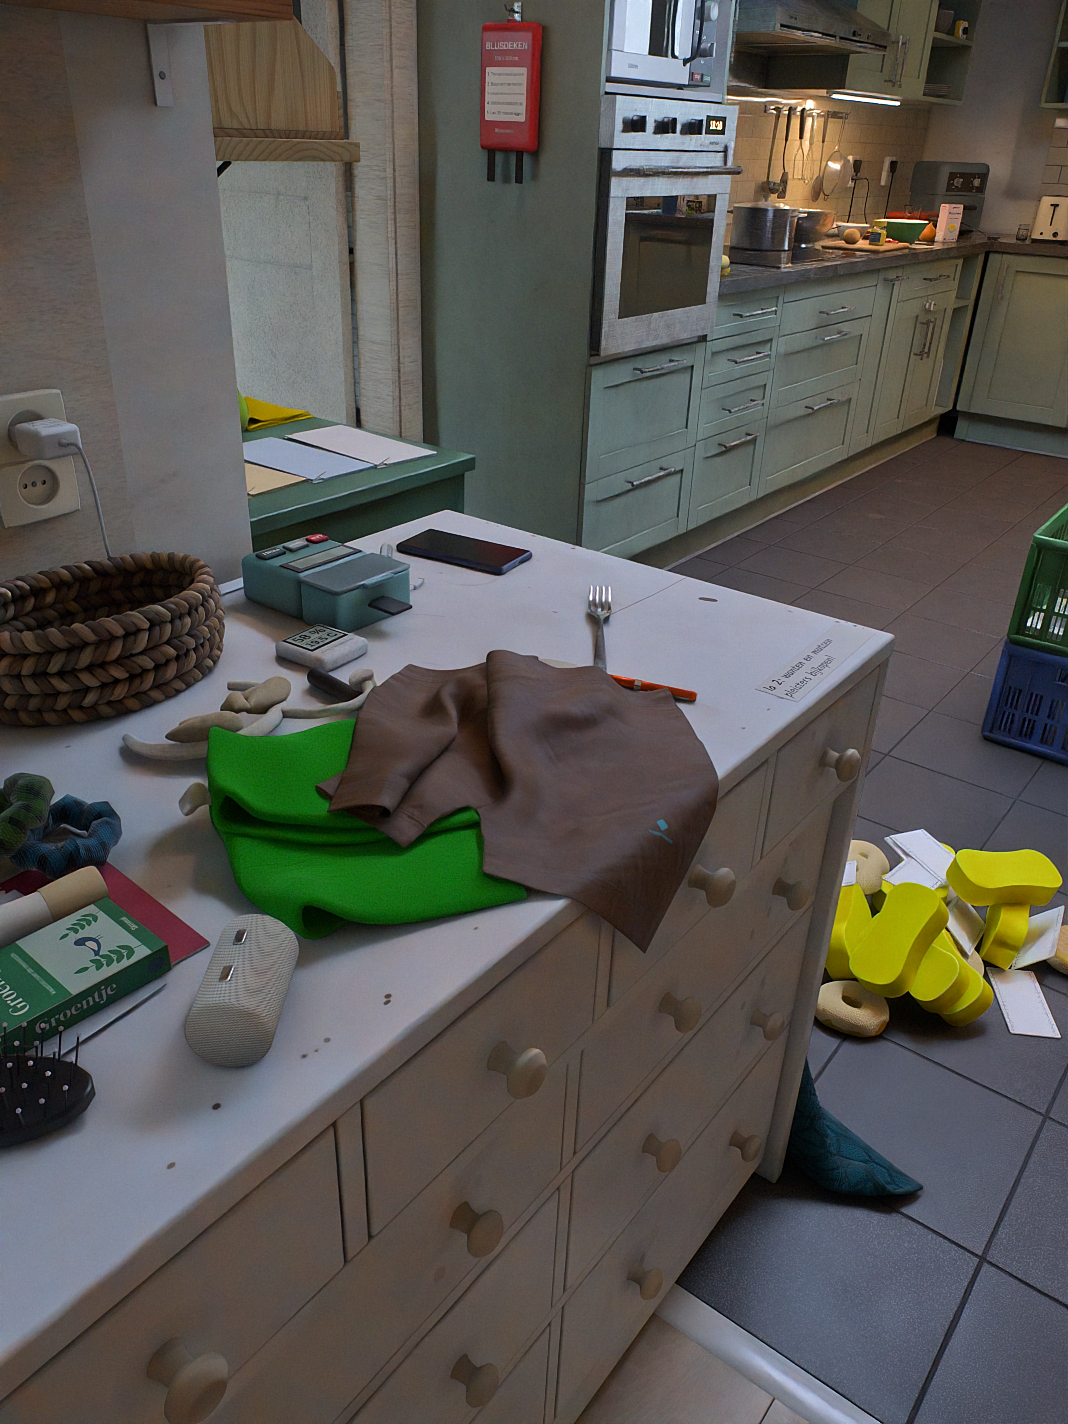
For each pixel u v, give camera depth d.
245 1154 0.528
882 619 3.303
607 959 0.798
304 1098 0.559
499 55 2.604
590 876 0.732
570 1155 0.916
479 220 2.857
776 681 1.011
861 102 4.818
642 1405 1.227
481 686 0.916
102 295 1.028
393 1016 0.613
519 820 0.772
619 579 1.234
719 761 0.878
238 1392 0.621
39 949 0.619
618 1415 1.217
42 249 0.970
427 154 2.882
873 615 3.329
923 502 4.416
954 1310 1.340
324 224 2.987
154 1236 0.489
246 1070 0.575
